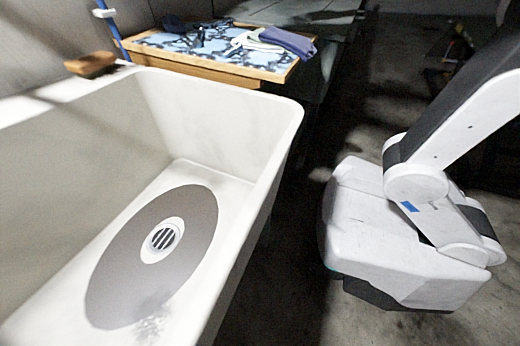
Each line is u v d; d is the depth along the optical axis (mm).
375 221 851
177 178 671
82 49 494
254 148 557
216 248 520
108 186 520
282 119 459
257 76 449
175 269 483
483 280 657
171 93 542
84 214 486
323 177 1393
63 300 442
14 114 363
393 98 2191
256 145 546
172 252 509
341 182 964
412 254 688
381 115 1952
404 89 2344
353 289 837
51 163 405
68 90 427
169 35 582
